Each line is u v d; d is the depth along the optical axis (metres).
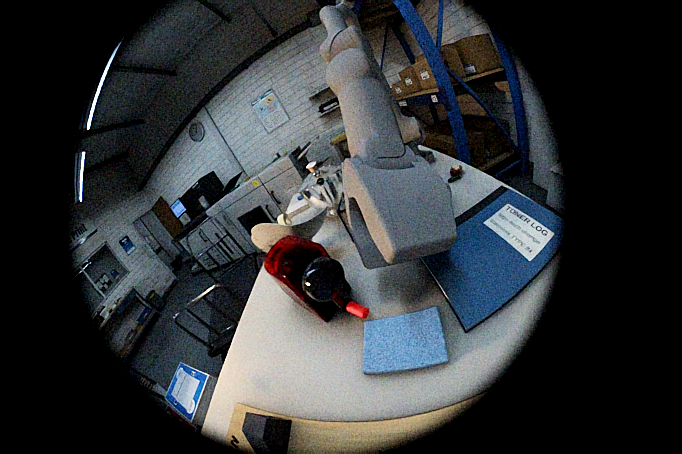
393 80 2.156
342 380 0.138
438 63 0.712
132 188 3.183
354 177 0.151
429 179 0.130
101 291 1.682
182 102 2.476
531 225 0.120
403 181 0.131
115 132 2.078
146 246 3.157
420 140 0.385
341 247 0.348
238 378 0.180
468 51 0.684
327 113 2.521
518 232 0.130
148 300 2.444
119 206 2.711
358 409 0.101
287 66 2.201
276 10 1.713
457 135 0.921
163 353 1.389
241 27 1.851
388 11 1.250
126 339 1.503
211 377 0.626
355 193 0.155
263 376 0.174
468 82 1.131
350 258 0.308
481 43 0.603
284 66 2.202
